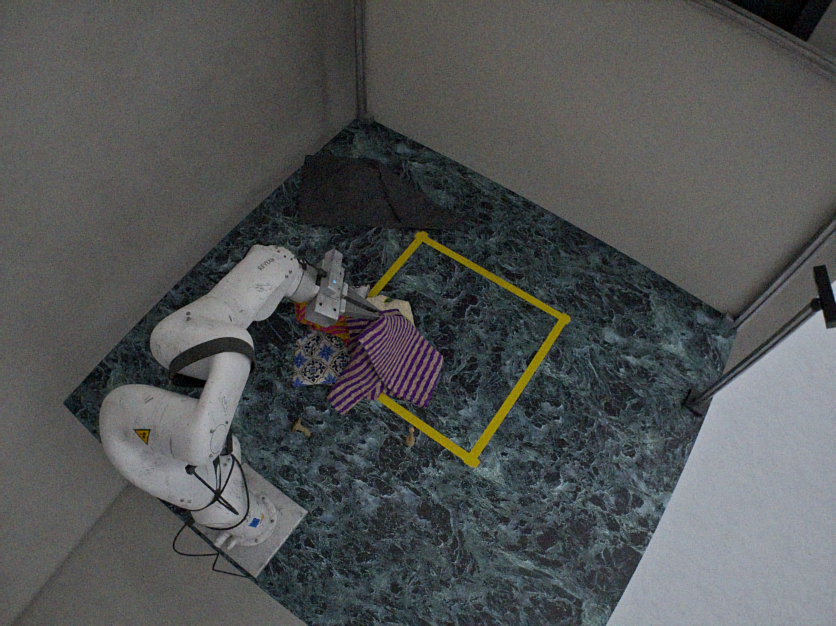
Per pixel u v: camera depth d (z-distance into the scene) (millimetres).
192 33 1205
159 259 1572
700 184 1234
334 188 1588
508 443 1289
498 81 1387
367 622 1084
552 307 1475
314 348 1366
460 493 1228
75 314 1375
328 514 1196
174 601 1844
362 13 1456
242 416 1301
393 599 1110
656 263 1517
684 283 1501
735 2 1053
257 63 1463
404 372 1342
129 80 1130
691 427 1314
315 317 1072
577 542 1176
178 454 652
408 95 1625
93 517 1937
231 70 1394
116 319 1537
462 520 1198
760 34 860
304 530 1176
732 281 1378
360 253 1541
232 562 1133
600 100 1243
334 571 1135
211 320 729
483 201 1648
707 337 1443
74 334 1408
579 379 1374
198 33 1221
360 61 1589
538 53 1249
